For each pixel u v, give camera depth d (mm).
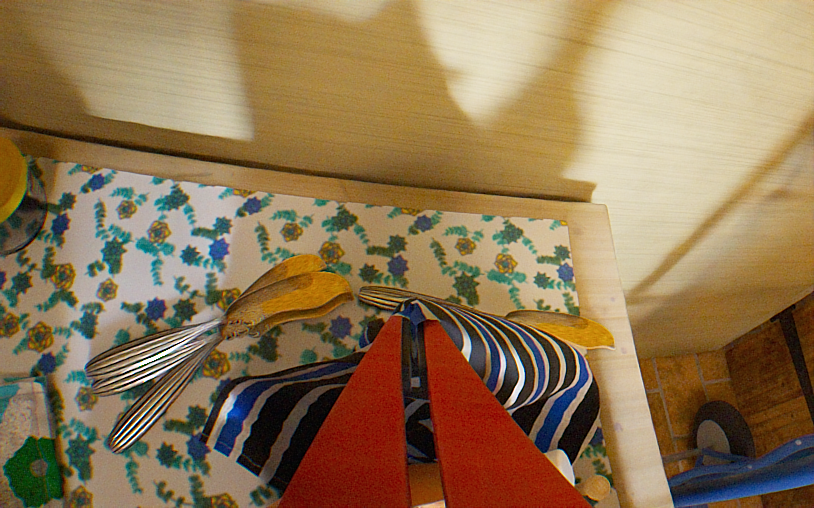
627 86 378
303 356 228
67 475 91
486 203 375
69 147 170
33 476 72
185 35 204
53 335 119
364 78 288
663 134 439
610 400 334
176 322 183
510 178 425
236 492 157
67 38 154
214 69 231
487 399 88
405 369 96
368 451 61
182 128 249
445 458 66
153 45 195
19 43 131
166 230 204
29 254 124
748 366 1135
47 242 137
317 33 249
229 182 252
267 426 183
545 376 244
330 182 303
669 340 1022
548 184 449
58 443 95
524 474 67
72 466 95
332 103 293
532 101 359
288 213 270
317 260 261
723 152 490
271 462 179
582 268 391
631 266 650
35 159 146
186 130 252
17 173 116
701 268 723
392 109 318
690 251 661
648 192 510
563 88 359
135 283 174
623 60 355
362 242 294
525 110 364
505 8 288
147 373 154
